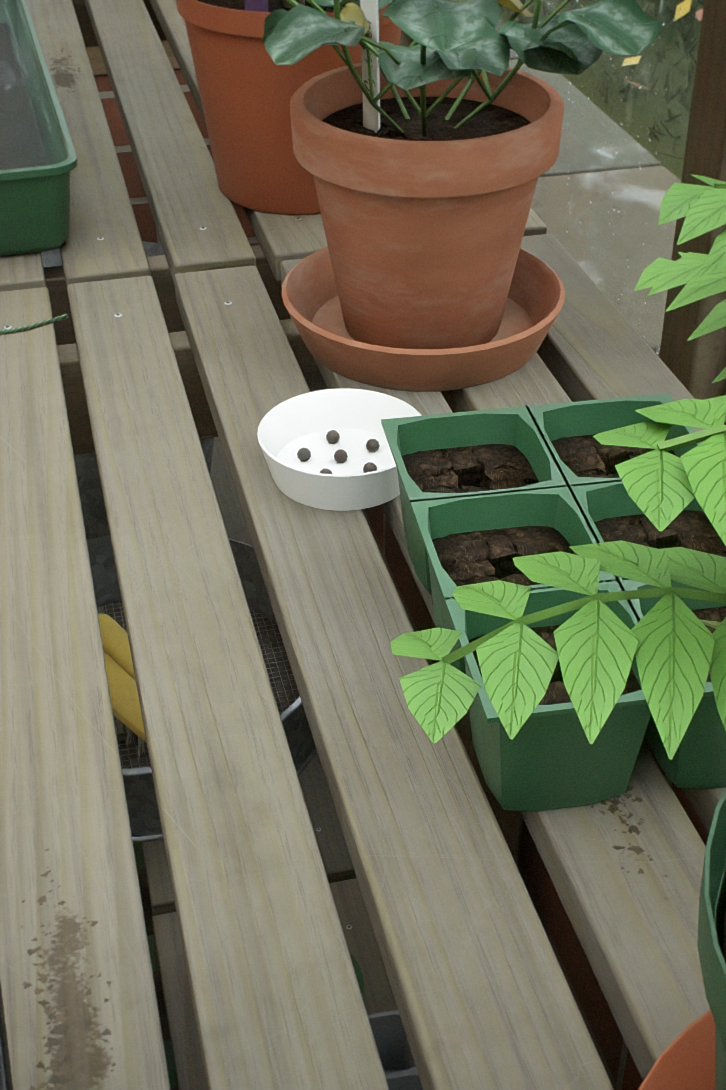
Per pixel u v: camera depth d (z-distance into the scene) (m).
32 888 0.455
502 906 0.448
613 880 0.456
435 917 0.444
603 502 0.548
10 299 0.796
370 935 1.103
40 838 0.472
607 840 0.470
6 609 0.571
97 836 0.472
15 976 0.427
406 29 0.556
